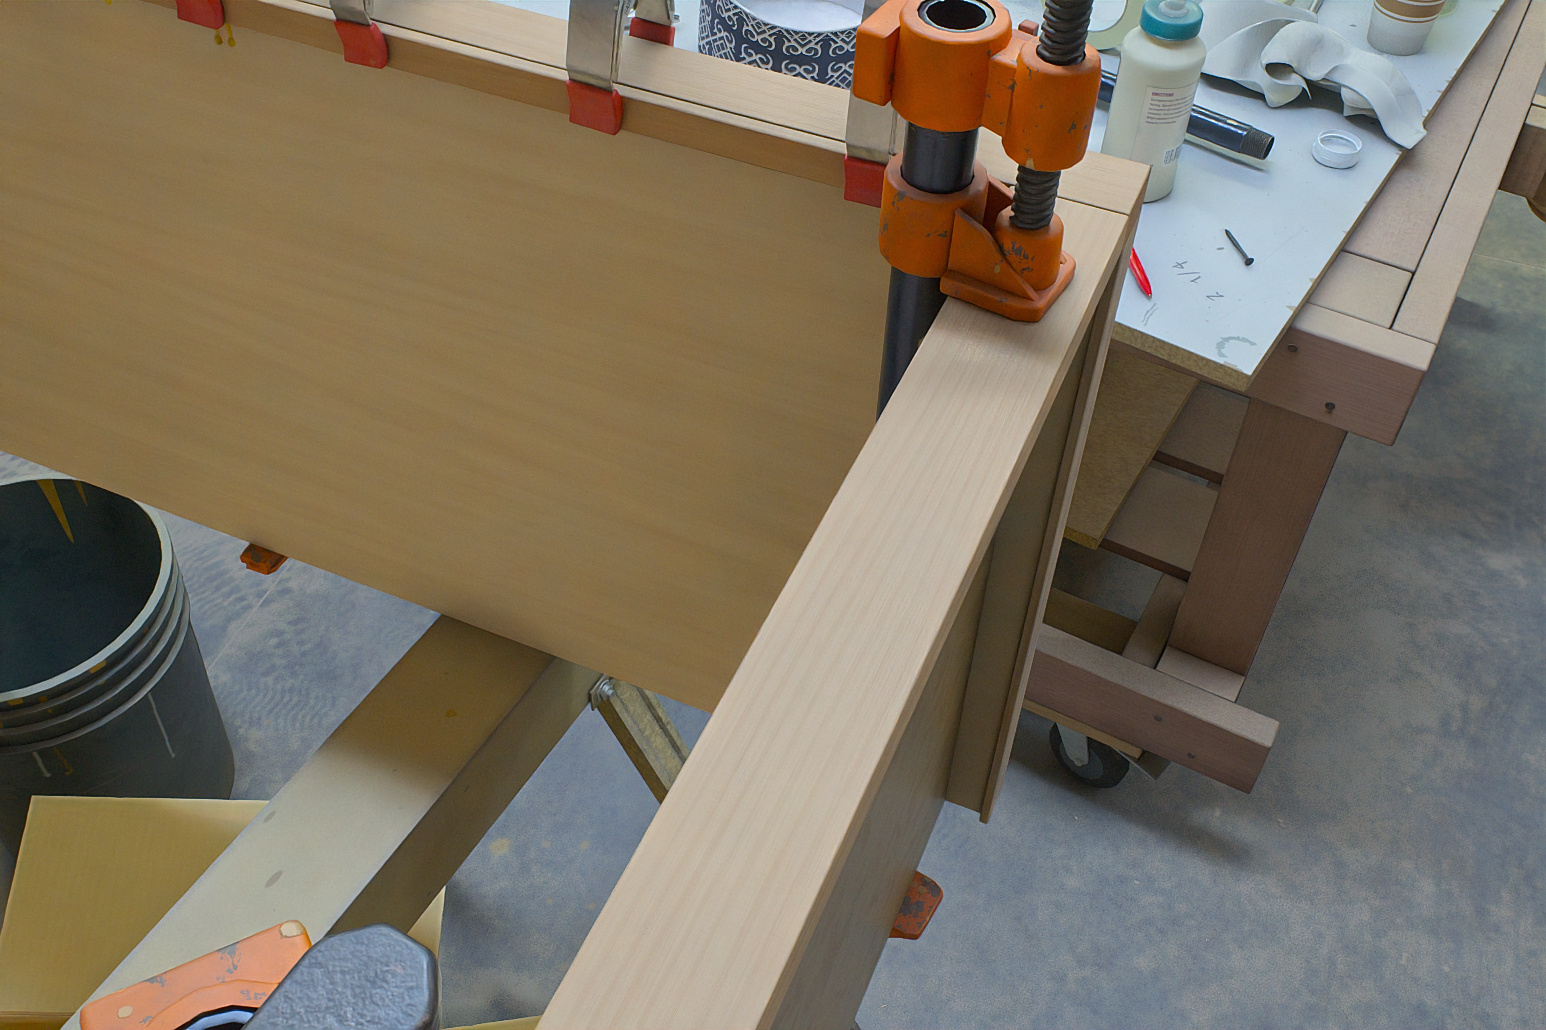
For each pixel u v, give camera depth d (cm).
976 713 89.4
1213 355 121.9
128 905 135.0
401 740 99.0
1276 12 152.2
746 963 38.8
